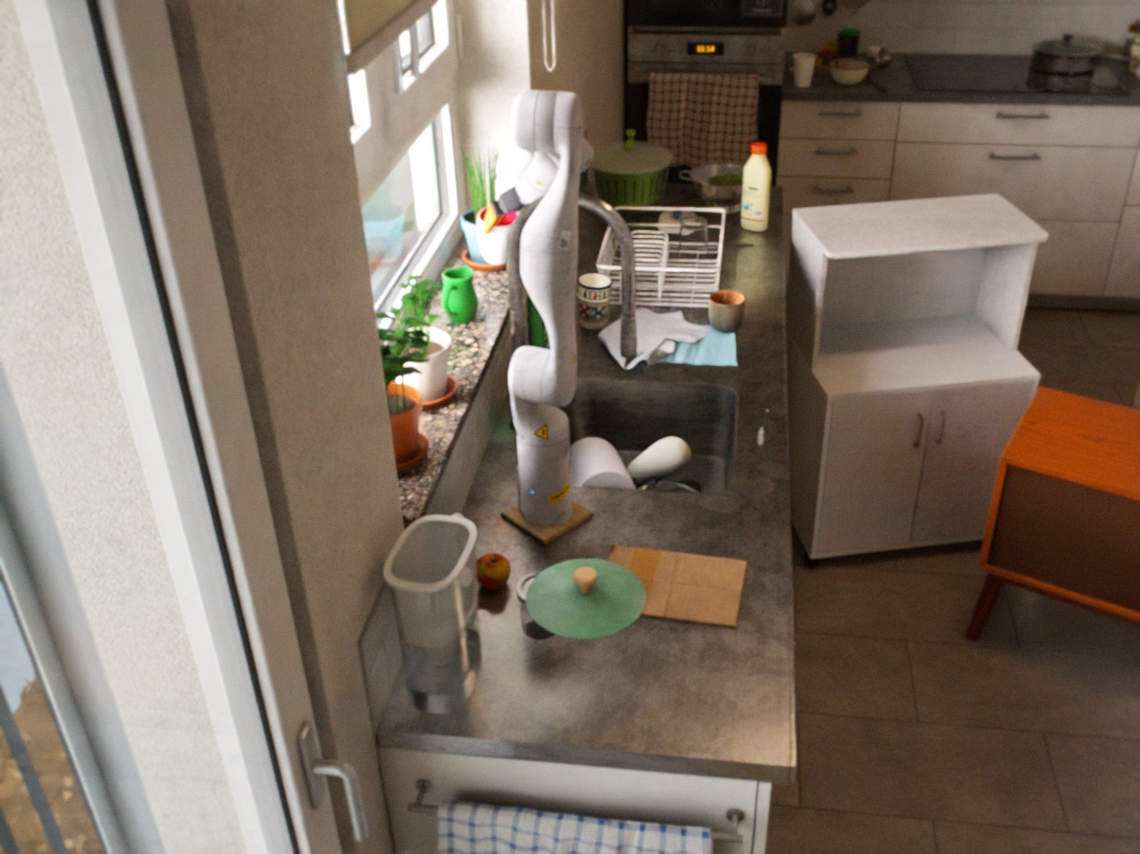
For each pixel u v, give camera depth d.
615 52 4.186
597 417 2.571
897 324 3.387
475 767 1.680
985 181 4.480
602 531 2.056
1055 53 4.471
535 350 1.921
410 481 1.858
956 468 3.246
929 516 3.325
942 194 4.530
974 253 3.329
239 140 1.128
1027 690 2.951
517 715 1.683
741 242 3.156
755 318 2.762
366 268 1.531
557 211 1.780
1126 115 4.280
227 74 1.094
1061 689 2.952
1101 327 4.651
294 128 1.263
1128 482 2.690
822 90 4.390
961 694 2.944
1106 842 2.554
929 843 2.561
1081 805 2.641
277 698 1.316
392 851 1.810
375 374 1.594
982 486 3.295
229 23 1.092
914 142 4.440
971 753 2.778
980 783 2.700
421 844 1.792
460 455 2.090
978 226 3.058
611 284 2.695
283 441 1.279
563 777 1.666
